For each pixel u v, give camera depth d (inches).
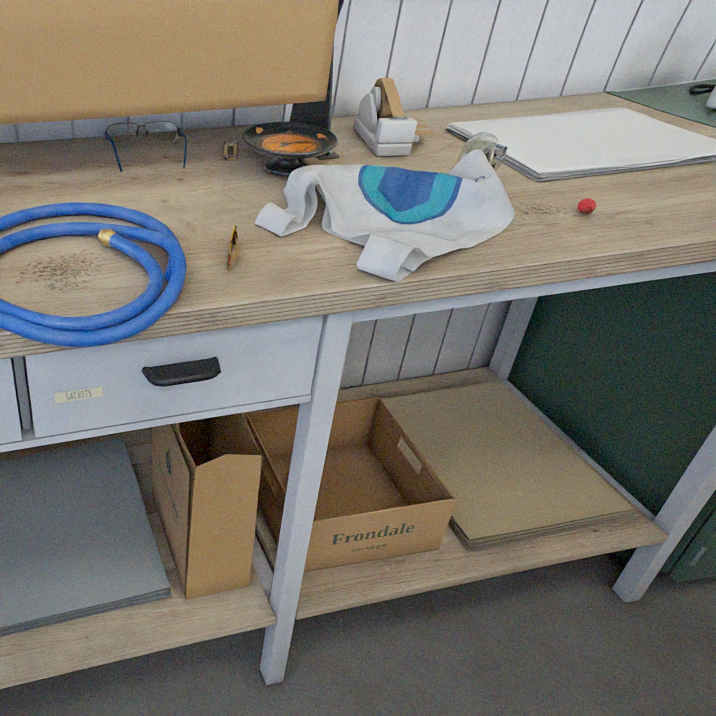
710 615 60.03
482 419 64.53
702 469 52.15
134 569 50.85
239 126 51.86
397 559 53.20
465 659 56.15
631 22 55.68
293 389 37.35
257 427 59.08
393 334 68.14
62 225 36.82
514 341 69.51
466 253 35.80
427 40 52.09
